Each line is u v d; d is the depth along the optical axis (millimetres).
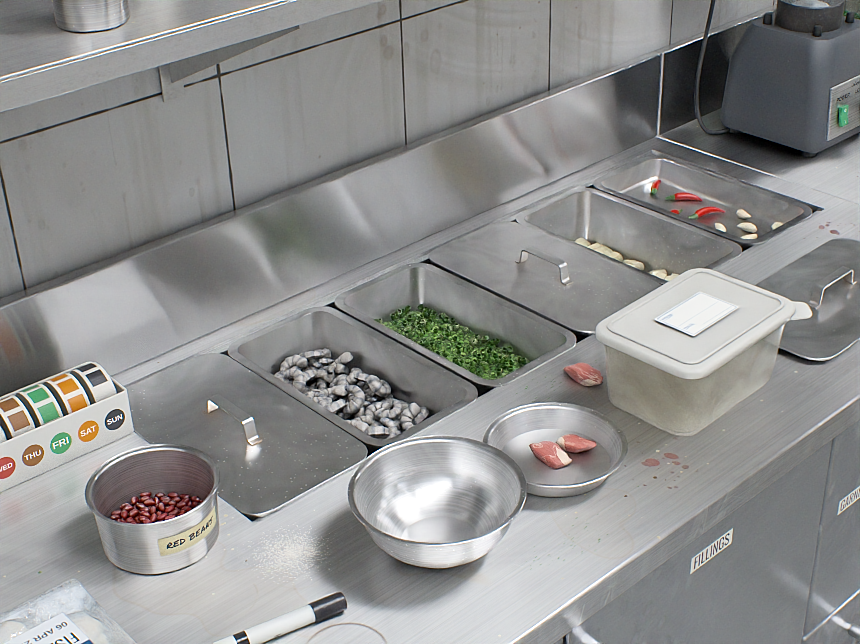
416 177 1900
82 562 1351
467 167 1967
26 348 1553
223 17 1242
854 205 2017
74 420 1483
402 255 1917
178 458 1402
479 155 1975
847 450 1635
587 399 1581
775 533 1577
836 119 2152
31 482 1470
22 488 1461
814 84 2112
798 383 1598
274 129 1721
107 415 1510
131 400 1608
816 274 1817
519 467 1348
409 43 1829
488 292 1821
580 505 1408
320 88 1749
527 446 1496
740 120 2237
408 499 1394
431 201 1940
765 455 1475
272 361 1765
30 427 1463
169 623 1270
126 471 1395
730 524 1484
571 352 1674
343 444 1516
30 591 1315
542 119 2045
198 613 1281
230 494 1442
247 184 1723
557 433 1516
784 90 2153
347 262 1866
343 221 1832
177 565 1329
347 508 1414
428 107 1899
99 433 1513
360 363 1766
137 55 1193
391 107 1849
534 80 2036
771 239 1928
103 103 1533
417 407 1648
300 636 1249
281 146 1739
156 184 1625
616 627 1387
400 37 1814
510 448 1494
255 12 1265
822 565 1714
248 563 1342
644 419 1542
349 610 1278
